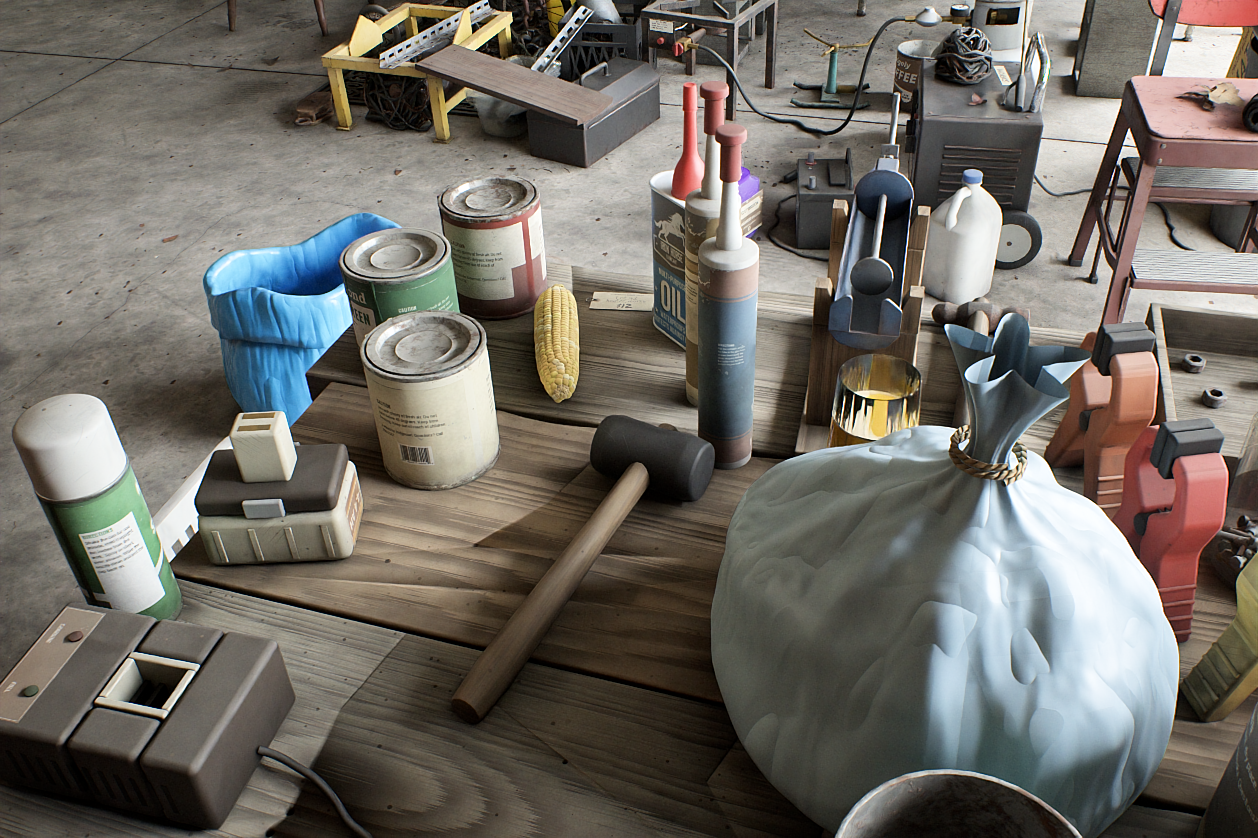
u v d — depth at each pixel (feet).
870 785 2.186
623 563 3.064
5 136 11.875
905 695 2.079
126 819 2.483
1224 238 8.999
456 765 2.566
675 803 2.465
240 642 2.574
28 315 8.876
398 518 3.246
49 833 2.460
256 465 2.983
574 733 2.624
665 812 2.448
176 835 2.446
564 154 10.637
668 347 3.894
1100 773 2.079
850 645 2.162
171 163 11.108
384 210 10.077
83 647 2.579
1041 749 2.022
